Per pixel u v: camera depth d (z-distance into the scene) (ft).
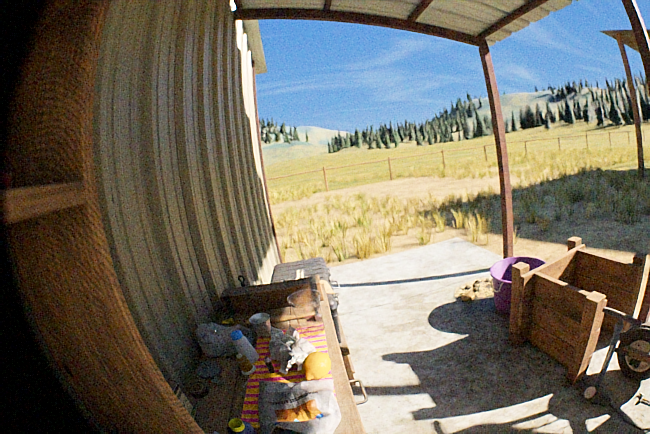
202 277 3.274
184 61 3.174
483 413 3.474
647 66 3.287
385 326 7.144
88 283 0.498
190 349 2.210
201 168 4.069
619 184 16.012
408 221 18.949
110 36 1.286
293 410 1.574
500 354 5.017
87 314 0.484
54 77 0.401
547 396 3.320
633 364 2.468
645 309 3.696
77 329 0.453
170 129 2.912
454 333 6.268
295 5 7.068
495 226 14.545
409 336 6.502
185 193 3.236
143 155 2.200
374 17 7.601
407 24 7.890
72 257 0.475
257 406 1.603
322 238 17.076
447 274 9.898
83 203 0.484
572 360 3.431
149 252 2.038
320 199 37.681
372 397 4.436
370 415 3.924
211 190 4.260
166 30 2.588
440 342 6.013
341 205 28.099
